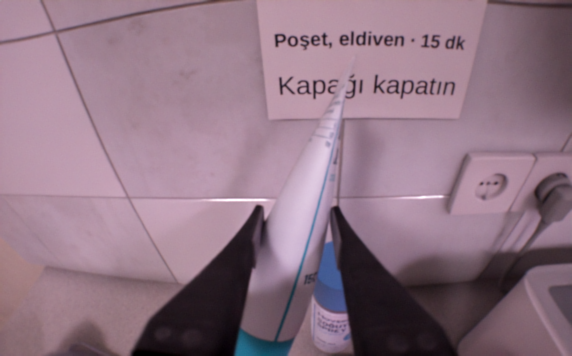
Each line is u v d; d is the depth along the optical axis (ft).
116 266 1.464
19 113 0.858
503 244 1.185
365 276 0.317
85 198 1.121
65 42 0.703
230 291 0.297
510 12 0.599
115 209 1.150
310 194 0.415
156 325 0.240
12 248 1.534
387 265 1.293
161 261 1.379
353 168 0.947
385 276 0.315
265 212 1.099
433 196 1.012
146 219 1.174
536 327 0.659
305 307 0.486
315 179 0.411
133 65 0.752
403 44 0.669
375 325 0.246
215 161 0.958
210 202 1.082
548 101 0.736
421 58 0.687
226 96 0.808
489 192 0.969
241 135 0.889
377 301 0.276
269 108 0.807
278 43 0.691
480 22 0.610
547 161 0.831
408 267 1.301
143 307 1.397
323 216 0.441
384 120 0.829
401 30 0.648
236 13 0.662
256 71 0.758
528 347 0.680
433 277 1.359
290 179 0.457
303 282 0.456
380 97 0.766
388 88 0.748
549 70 0.677
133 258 1.388
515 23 0.613
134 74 0.770
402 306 0.266
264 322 0.460
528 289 0.713
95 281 1.517
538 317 0.656
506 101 0.752
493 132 0.823
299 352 1.206
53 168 1.021
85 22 0.668
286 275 0.443
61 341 1.224
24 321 1.300
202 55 0.734
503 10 0.598
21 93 0.807
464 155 0.886
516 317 0.742
